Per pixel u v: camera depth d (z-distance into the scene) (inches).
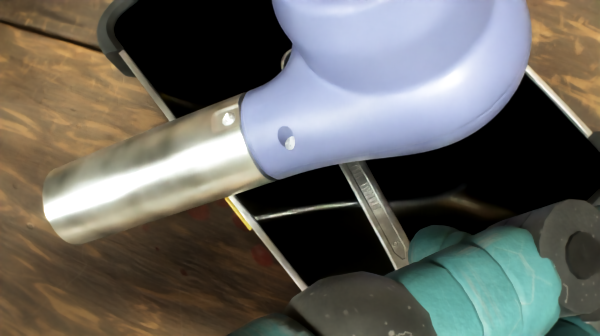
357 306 2.87
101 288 12.08
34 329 12.11
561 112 10.09
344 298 2.92
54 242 12.52
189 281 11.82
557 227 3.40
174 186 9.44
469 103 8.01
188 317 11.65
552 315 3.29
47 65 13.68
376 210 9.90
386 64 7.55
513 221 3.74
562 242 3.39
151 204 9.69
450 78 7.87
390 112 8.15
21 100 13.57
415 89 7.96
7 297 12.40
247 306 11.51
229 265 11.77
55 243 12.51
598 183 9.69
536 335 3.29
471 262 3.23
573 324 3.99
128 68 12.30
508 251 3.30
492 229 3.55
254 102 9.02
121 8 11.85
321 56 7.79
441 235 5.54
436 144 8.51
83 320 11.98
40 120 13.33
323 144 8.67
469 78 7.87
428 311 3.00
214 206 12.12
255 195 10.56
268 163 9.05
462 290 3.11
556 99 10.11
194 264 11.89
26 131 13.33
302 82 8.78
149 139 9.63
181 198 9.58
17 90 13.67
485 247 3.35
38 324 12.12
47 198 10.13
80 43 13.88
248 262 11.72
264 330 2.83
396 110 8.11
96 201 9.81
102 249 12.29
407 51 7.37
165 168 9.37
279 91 8.90
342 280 3.06
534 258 3.29
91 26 13.76
